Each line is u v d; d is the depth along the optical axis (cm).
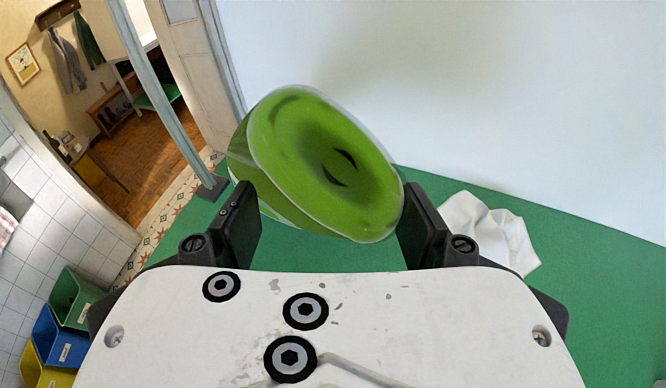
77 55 148.5
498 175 40.0
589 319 23.6
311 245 38.8
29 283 51.4
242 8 33.4
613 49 15.2
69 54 138.4
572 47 18.9
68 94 157.6
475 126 35.2
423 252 8.6
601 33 15.1
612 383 14.4
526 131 31.2
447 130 38.1
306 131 9.1
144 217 138.5
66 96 155.9
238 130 9.7
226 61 42.5
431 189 44.4
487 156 38.2
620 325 20.3
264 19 34.1
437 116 37.0
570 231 34.9
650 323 17.0
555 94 24.7
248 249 10.0
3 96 32.5
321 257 37.3
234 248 8.4
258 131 8.2
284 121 8.7
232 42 39.7
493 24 22.8
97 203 92.8
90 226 90.3
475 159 39.9
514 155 35.4
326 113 9.5
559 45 19.8
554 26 18.6
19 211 48.7
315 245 38.7
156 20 92.8
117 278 108.7
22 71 93.1
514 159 36.0
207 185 44.8
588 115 23.5
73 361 55.3
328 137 9.5
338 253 37.6
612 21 13.0
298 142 8.9
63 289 70.6
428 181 45.6
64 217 74.2
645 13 8.9
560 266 31.1
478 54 26.7
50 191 65.2
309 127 9.1
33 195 56.0
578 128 25.8
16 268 45.1
